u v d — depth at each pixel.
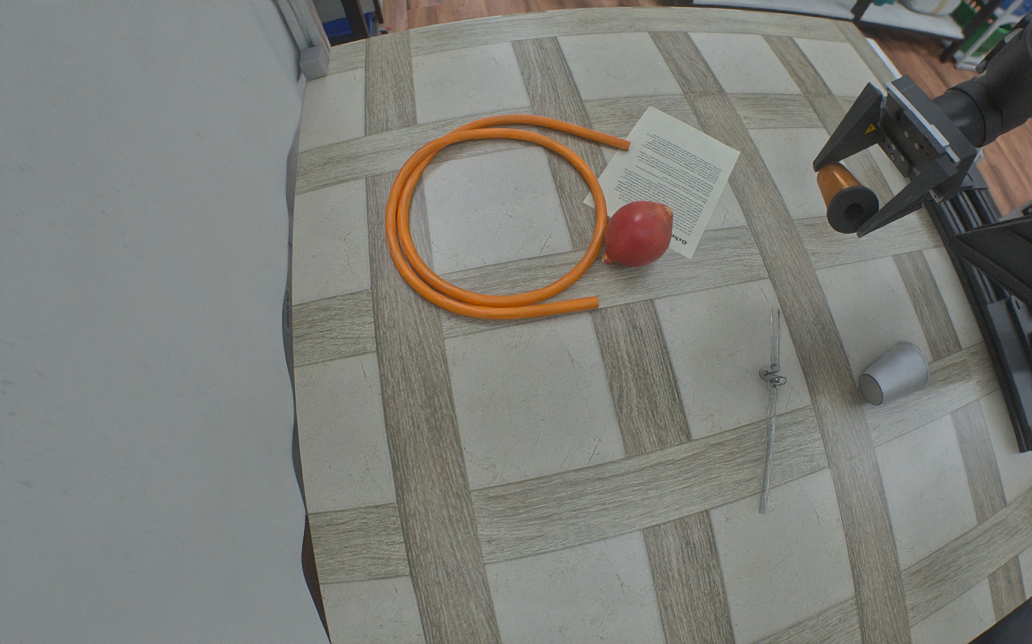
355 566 0.395
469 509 0.416
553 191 0.528
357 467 0.426
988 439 0.430
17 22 0.133
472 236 0.508
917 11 1.677
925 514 0.404
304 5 0.506
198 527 0.249
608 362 0.463
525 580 0.395
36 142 0.157
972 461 0.422
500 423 0.443
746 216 0.524
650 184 0.534
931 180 0.260
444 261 0.497
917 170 0.304
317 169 0.540
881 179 0.557
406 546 0.403
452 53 0.611
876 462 0.427
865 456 0.429
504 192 0.527
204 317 0.314
